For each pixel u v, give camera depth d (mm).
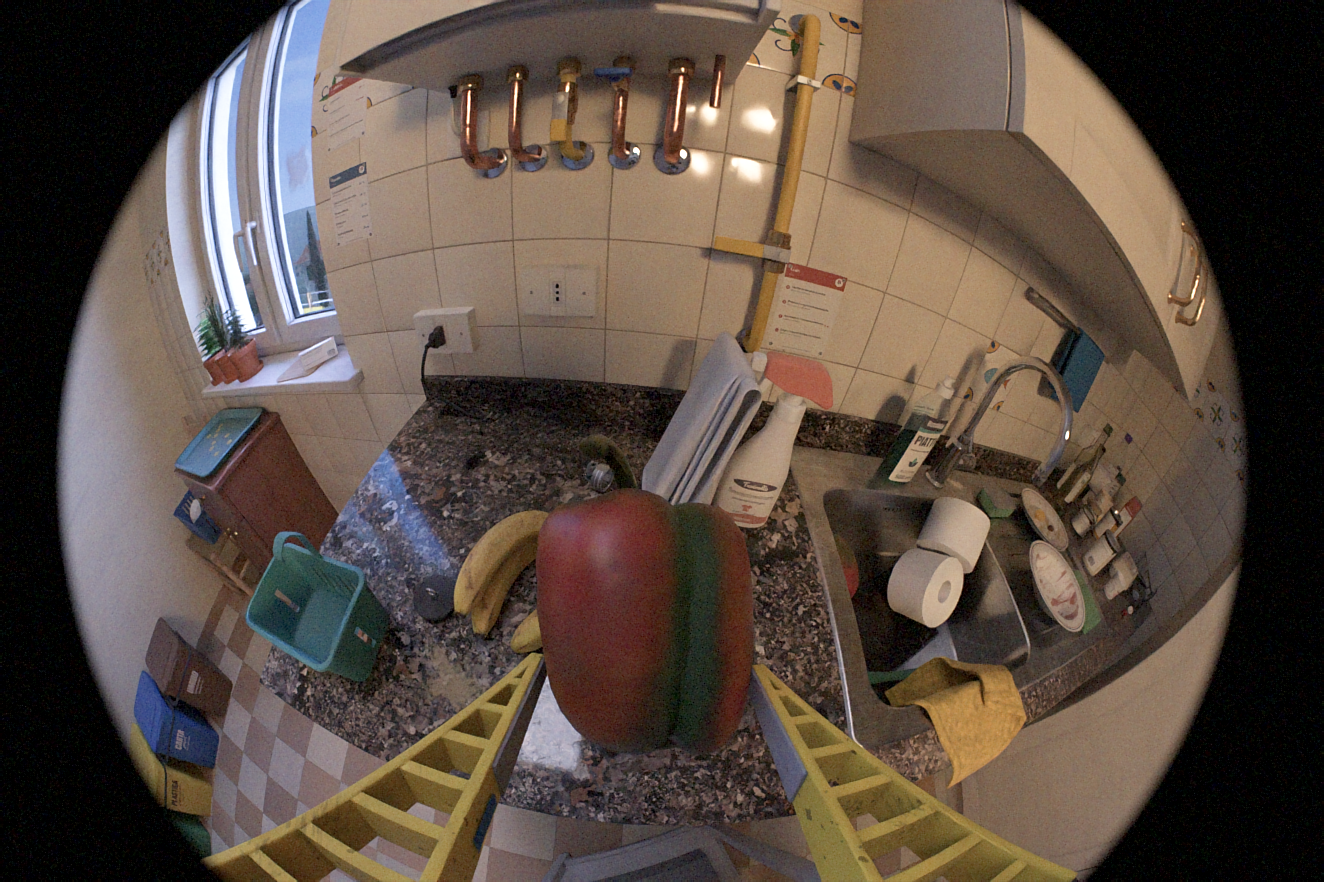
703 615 92
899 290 450
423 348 542
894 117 195
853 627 369
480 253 456
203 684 423
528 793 224
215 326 456
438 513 442
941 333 485
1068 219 120
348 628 241
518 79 220
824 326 517
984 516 446
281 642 199
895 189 336
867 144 283
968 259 378
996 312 425
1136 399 395
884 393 591
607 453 114
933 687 399
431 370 608
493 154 340
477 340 558
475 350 559
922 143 195
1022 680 277
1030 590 397
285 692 212
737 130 321
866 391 593
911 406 602
